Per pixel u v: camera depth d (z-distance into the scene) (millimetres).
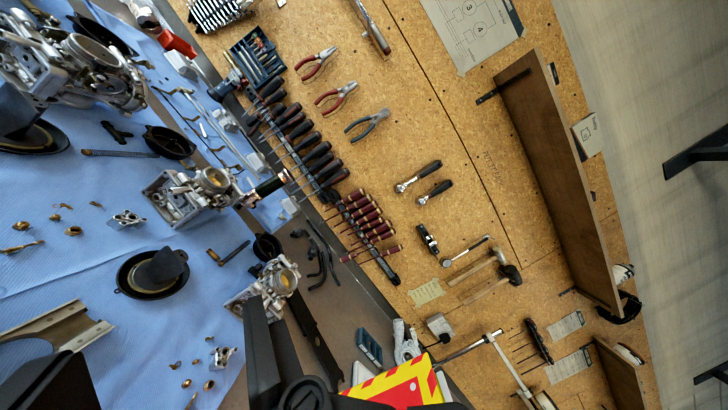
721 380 1054
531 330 828
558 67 599
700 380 1096
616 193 755
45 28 181
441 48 578
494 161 669
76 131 213
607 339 916
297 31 552
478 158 665
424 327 837
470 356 896
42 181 167
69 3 288
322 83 592
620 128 689
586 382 994
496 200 705
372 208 656
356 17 549
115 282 178
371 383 240
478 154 662
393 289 780
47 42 180
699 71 645
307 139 594
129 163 251
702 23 605
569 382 986
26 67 177
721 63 640
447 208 705
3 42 173
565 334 888
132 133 270
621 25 602
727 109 683
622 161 722
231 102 607
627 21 599
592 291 730
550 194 665
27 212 150
